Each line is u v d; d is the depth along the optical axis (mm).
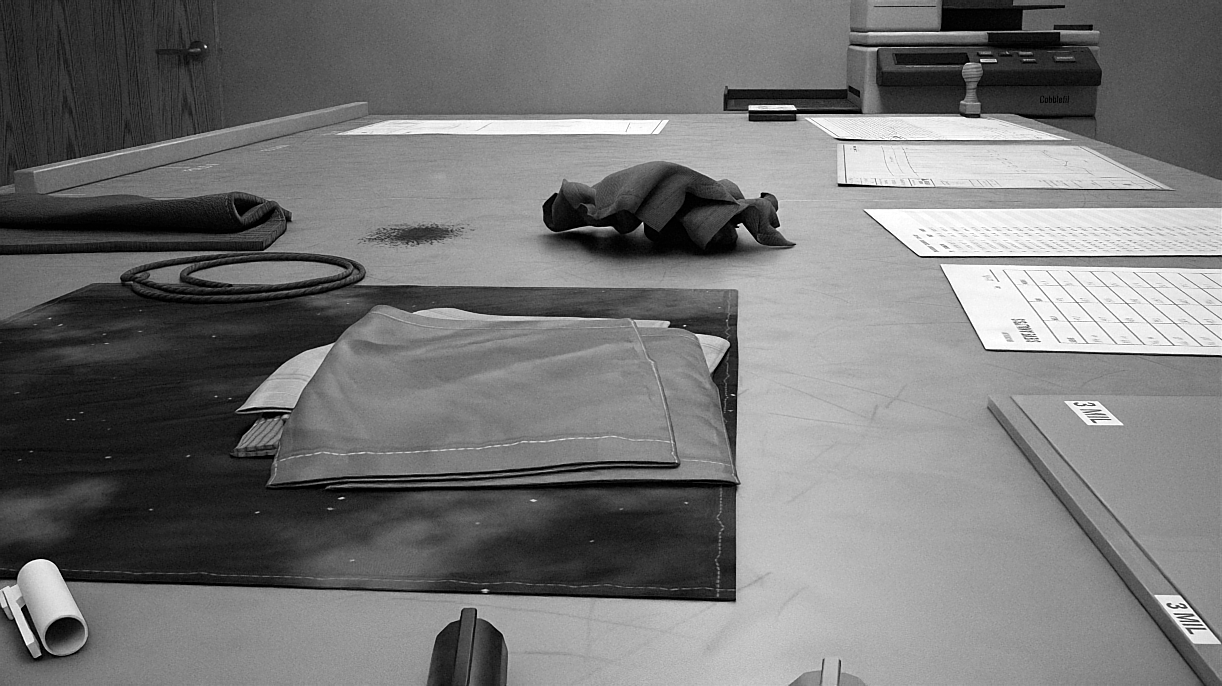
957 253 830
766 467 434
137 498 406
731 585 341
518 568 352
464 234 927
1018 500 402
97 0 4294
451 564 355
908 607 329
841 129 1825
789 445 457
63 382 540
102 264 819
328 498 406
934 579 346
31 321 656
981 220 968
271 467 426
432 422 443
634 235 917
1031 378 541
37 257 846
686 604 332
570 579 345
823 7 4261
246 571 352
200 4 4267
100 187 1220
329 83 4459
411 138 1735
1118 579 345
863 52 3587
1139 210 1014
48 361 576
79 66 4348
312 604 333
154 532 379
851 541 371
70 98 4375
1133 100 4240
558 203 892
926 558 359
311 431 435
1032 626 318
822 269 785
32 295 725
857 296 706
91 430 477
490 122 2012
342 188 1199
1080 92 3513
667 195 816
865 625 319
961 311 667
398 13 4386
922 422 482
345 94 4462
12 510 398
